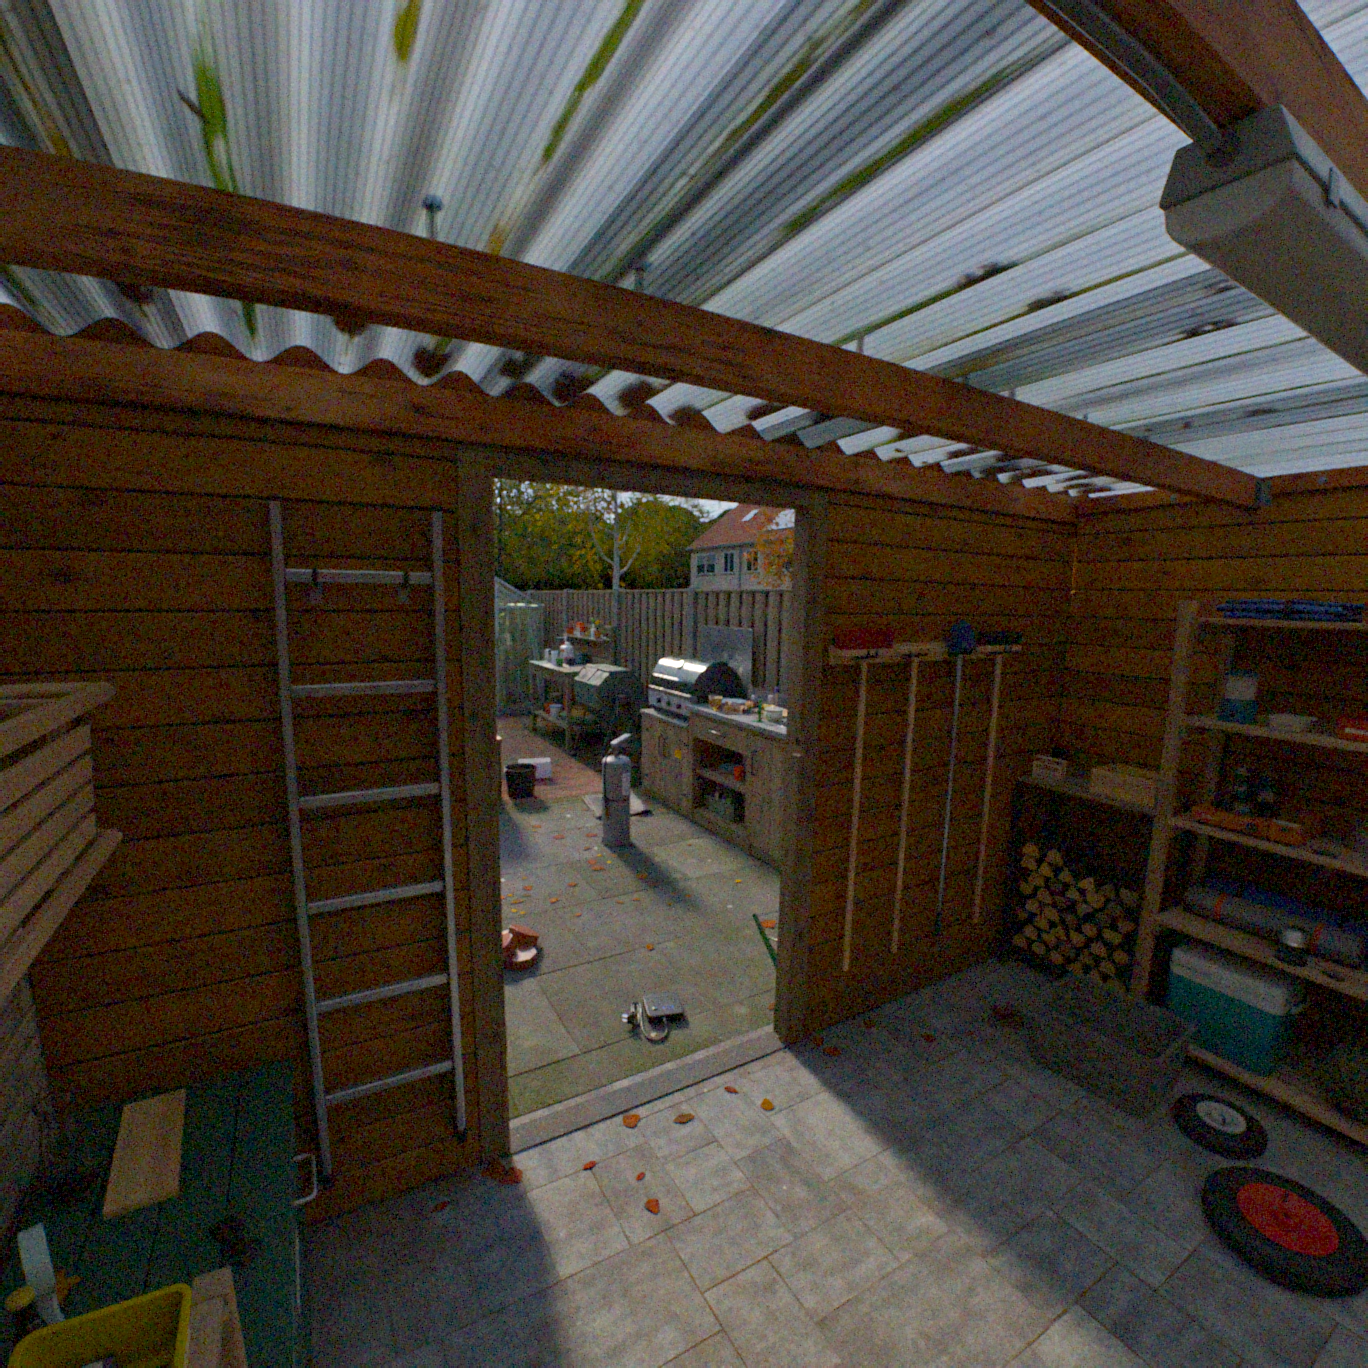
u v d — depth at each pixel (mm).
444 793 1702
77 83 653
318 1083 1630
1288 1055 2281
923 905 2853
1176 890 2742
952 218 885
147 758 1431
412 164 815
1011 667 2952
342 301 899
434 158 837
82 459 1308
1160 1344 1443
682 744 5224
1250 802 2472
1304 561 2336
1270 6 489
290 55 664
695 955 3209
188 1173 1259
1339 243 564
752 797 4428
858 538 2395
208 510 1431
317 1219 1734
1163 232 928
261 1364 929
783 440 2153
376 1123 1789
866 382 1387
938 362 1490
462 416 1653
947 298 1220
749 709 4884
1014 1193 1877
